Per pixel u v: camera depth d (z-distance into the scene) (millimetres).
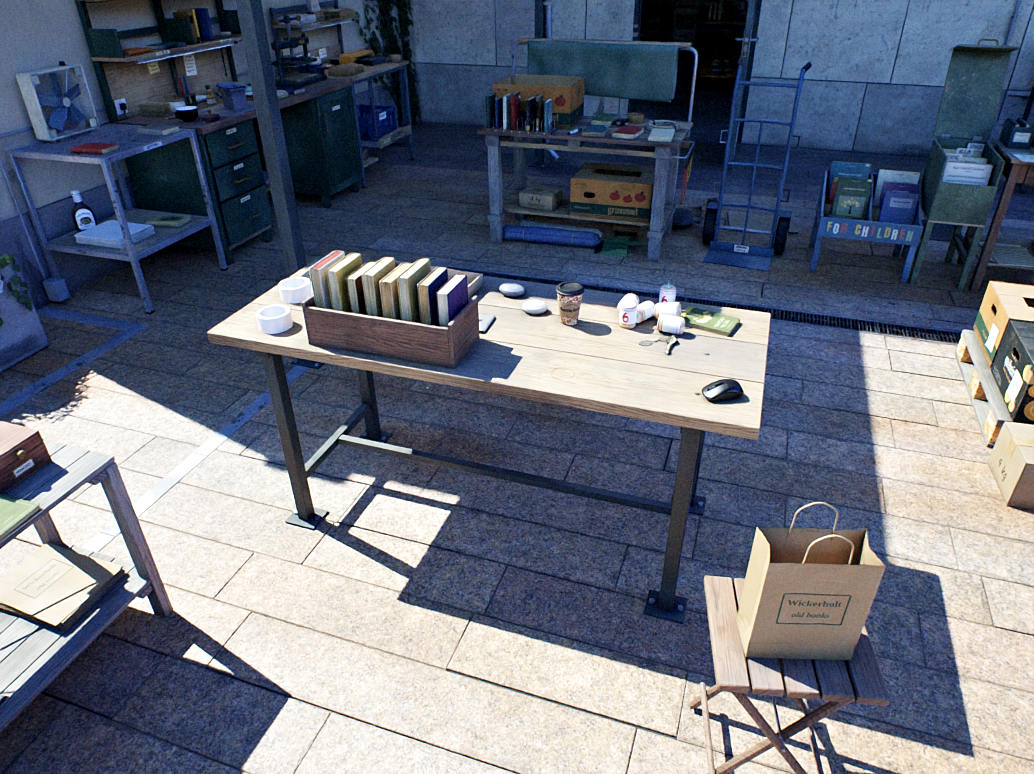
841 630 1456
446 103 7890
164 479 2753
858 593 1398
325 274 2004
